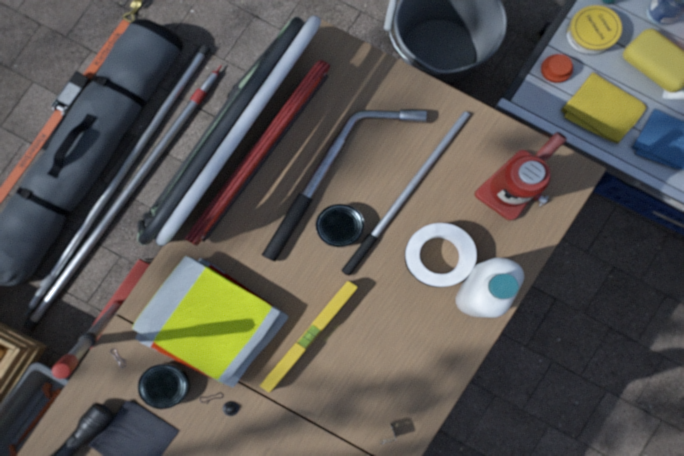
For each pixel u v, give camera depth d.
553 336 2.259
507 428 2.230
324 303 1.510
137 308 1.507
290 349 1.461
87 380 1.492
